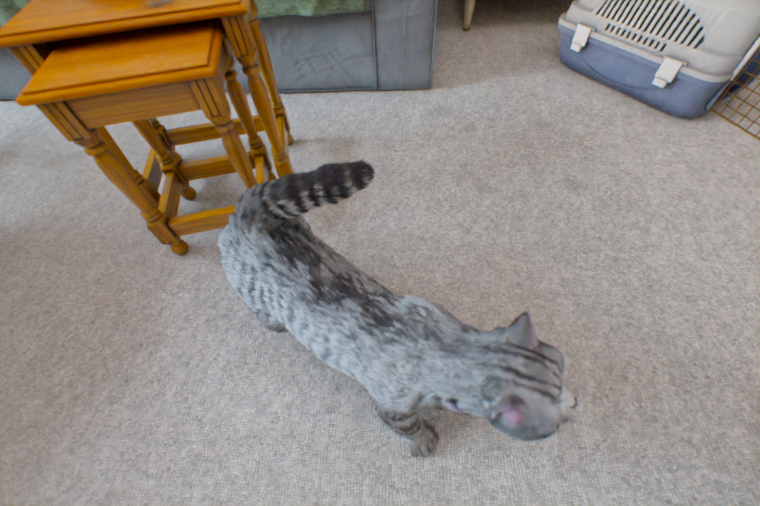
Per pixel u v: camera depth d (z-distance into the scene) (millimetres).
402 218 835
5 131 1170
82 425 595
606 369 601
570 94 1109
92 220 892
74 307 738
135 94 512
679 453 523
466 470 525
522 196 856
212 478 538
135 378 639
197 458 555
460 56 1301
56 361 668
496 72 1217
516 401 341
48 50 570
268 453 554
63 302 747
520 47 1316
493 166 927
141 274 780
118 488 537
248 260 504
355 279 514
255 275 508
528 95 1119
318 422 577
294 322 513
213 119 560
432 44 1055
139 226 869
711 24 841
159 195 837
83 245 842
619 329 642
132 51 530
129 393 623
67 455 569
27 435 591
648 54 953
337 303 486
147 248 825
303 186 459
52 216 909
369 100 1156
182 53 516
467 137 1008
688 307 660
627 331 639
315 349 520
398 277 737
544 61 1243
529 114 1058
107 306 735
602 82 1115
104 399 619
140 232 857
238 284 525
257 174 803
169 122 1145
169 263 794
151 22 536
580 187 870
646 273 709
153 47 535
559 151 948
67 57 531
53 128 1161
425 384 420
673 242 750
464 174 915
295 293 491
